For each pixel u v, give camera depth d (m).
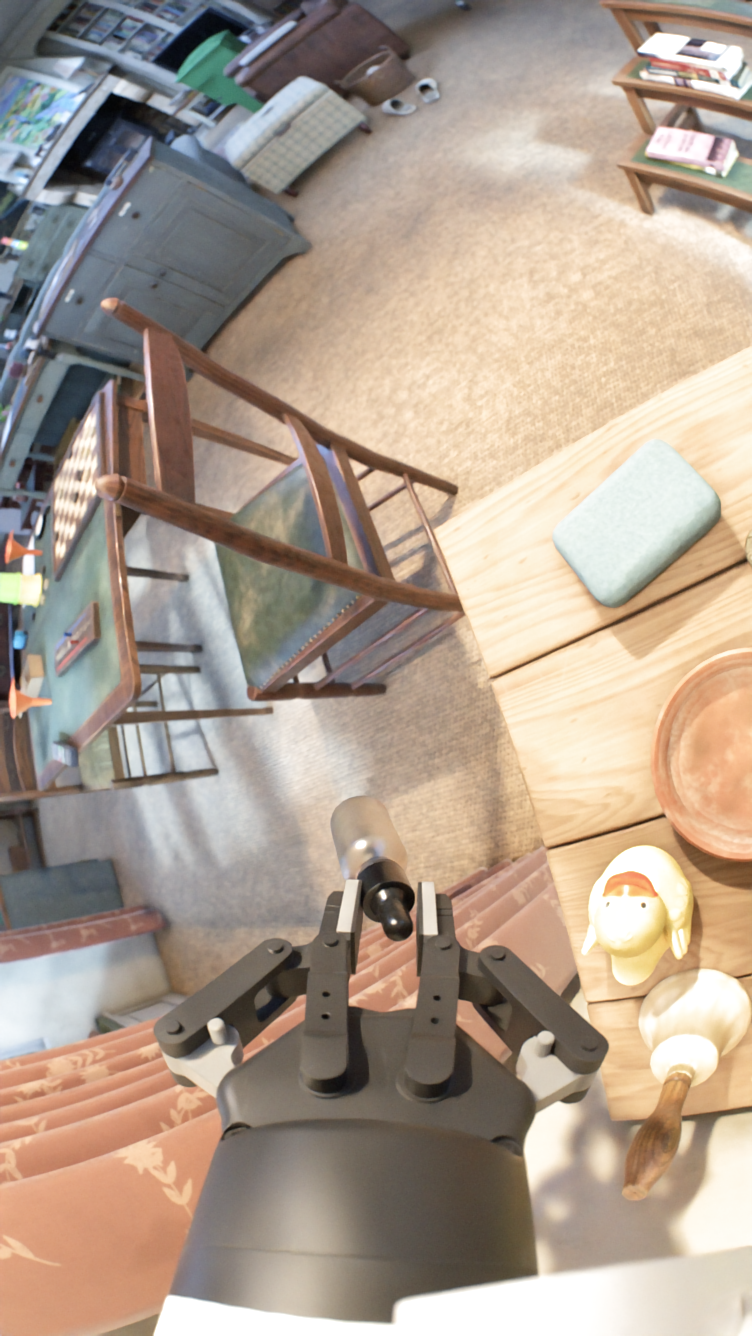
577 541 0.277
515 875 0.881
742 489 0.236
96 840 2.867
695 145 0.485
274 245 1.556
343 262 1.493
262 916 1.765
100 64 1.551
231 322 1.944
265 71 1.175
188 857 2.091
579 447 0.304
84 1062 0.377
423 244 1.264
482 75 0.991
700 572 0.259
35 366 1.694
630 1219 0.166
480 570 0.356
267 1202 0.055
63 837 3.385
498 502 0.345
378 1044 0.118
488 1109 0.094
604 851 0.298
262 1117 0.092
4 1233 0.101
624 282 0.891
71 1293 0.090
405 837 1.353
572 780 0.314
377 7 1.307
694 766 0.259
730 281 0.715
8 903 2.132
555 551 0.320
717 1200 0.142
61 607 1.136
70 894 2.429
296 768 1.623
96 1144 0.220
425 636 1.135
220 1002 0.130
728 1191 0.145
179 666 1.904
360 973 0.544
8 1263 0.084
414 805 1.334
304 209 1.654
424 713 1.314
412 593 0.880
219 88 1.751
